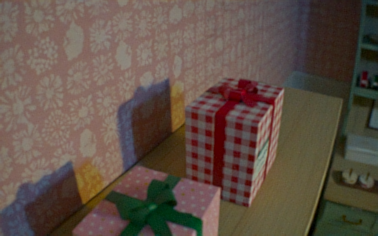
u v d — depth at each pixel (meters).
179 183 0.388
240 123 0.454
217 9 0.813
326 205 1.519
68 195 0.484
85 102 0.480
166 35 0.635
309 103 0.887
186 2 0.671
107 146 0.551
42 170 0.426
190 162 0.532
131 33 0.538
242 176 0.492
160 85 0.659
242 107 0.486
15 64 0.350
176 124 0.757
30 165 0.404
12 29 0.332
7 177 0.370
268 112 0.478
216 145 0.490
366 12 1.548
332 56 1.786
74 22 0.419
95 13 0.450
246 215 0.498
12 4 0.321
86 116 0.488
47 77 0.402
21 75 0.362
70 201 0.491
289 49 1.745
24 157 0.392
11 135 0.366
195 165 0.530
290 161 0.631
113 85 0.530
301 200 0.523
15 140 0.374
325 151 0.659
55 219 0.465
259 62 1.252
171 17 0.634
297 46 1.878
